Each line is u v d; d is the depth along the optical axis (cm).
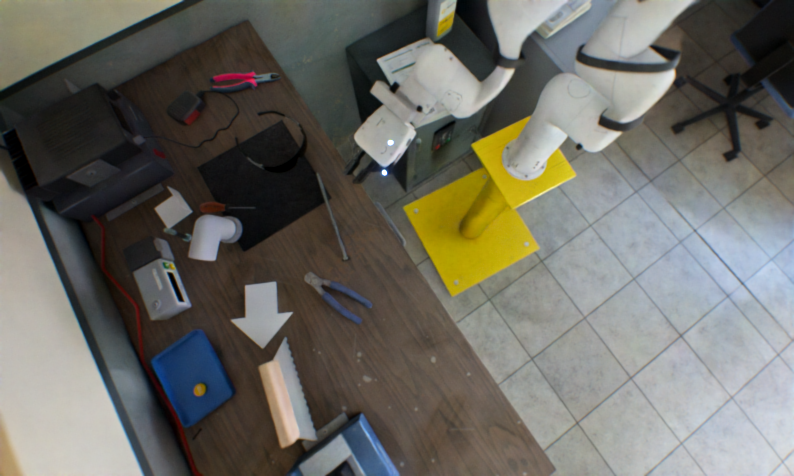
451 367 70.7
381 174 178.1
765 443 147.9
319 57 121.7
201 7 85.1
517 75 131.9
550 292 163.8
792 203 176.7
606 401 151.7
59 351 56.0
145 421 63.0
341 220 78.4
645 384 153.7
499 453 66.7
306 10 102.9
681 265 167.7
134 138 71.2
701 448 147.3
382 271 75.6
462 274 164.3
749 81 144.1
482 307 161.7
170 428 67.2
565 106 65.8
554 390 152.7
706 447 147.4
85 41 76.8
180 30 86.7
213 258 69.2
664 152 183.2
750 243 170.9
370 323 72.8
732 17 207.0
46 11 68.4
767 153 183.8
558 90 65.8
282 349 67.1
